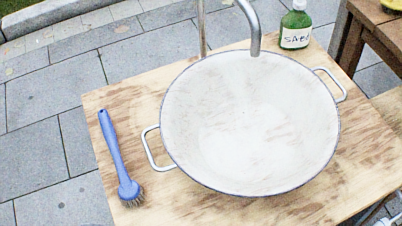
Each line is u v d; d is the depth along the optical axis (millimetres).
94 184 1508
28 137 1682
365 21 889
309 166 581
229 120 740
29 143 1660
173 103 677
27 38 2171
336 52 1107
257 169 667
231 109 757
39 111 1782
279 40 858
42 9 2160
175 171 679
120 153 710
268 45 878
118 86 822
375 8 898
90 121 764
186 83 708
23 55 2071
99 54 2019
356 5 907
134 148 716
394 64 872
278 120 733
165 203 639
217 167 675
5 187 1512
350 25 1024
